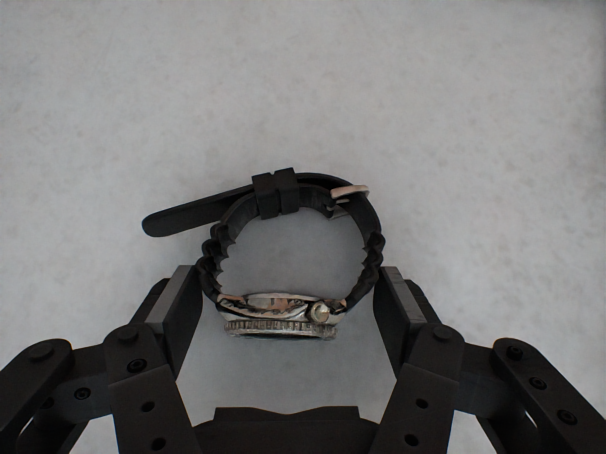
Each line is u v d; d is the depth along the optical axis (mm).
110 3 191
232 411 77
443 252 159
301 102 177
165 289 117
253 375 149
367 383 147
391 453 62
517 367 89
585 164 168
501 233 161
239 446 69
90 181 169
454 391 75
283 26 187
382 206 164
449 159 169
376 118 174
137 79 181
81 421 92
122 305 156
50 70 183
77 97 179
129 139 173
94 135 174
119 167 170
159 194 167
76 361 93
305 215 164
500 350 94
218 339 152
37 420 89
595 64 180
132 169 170
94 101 178
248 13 189
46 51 185
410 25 186
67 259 160
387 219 163
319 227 162
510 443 91
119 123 175
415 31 185
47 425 89
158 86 180
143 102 178
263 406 146
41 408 86
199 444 69
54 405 88
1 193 168
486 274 157
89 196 167
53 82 181
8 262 160
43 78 182
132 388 73
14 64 184
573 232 161
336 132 173
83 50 185
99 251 161
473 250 159
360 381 148
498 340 98
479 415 97
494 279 156
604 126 172
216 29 187
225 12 189
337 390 147
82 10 191
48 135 174
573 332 151
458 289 155
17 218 165
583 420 75
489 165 168
